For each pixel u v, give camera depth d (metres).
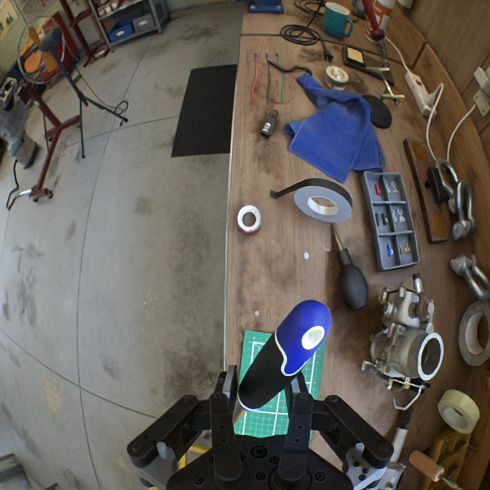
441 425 0.251
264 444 0.084
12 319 1.114
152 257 1.263
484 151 0.283
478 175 0.313
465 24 0.199
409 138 0.419
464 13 0.180
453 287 0.329
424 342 0.186
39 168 1.528
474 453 0.158
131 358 1.110
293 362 0.116
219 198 1.345
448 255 0.347
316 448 0.274
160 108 1.564
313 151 0.399
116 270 1.245
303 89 0.448
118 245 1.286
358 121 0.406
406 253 0.347
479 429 0.182
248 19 0.547
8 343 1.041
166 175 1.397
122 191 1.383
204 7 1.982
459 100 0.328
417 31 0.409
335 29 0.490
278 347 0.118
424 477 0.211
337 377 0.306
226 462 0.065
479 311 0.250
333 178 0.389
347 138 0.407
